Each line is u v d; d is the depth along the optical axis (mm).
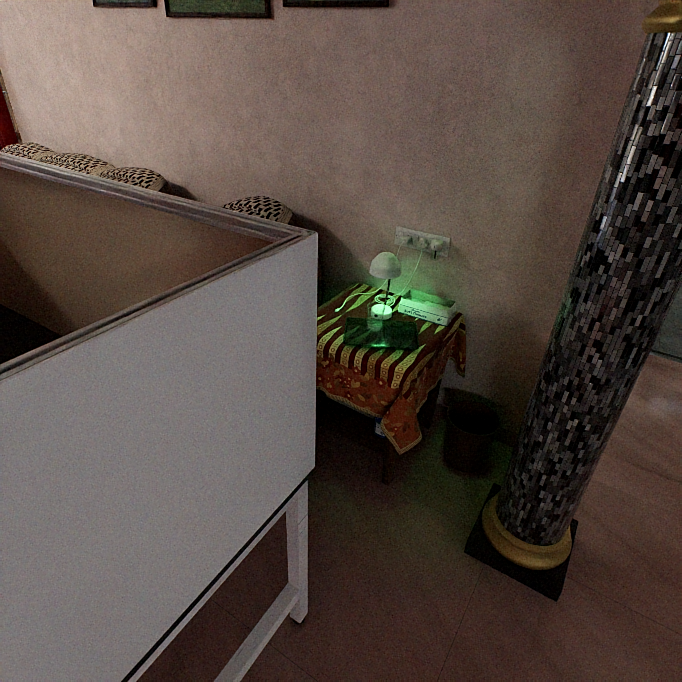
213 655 1495
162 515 756
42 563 586
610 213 1131
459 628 1594
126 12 2488
